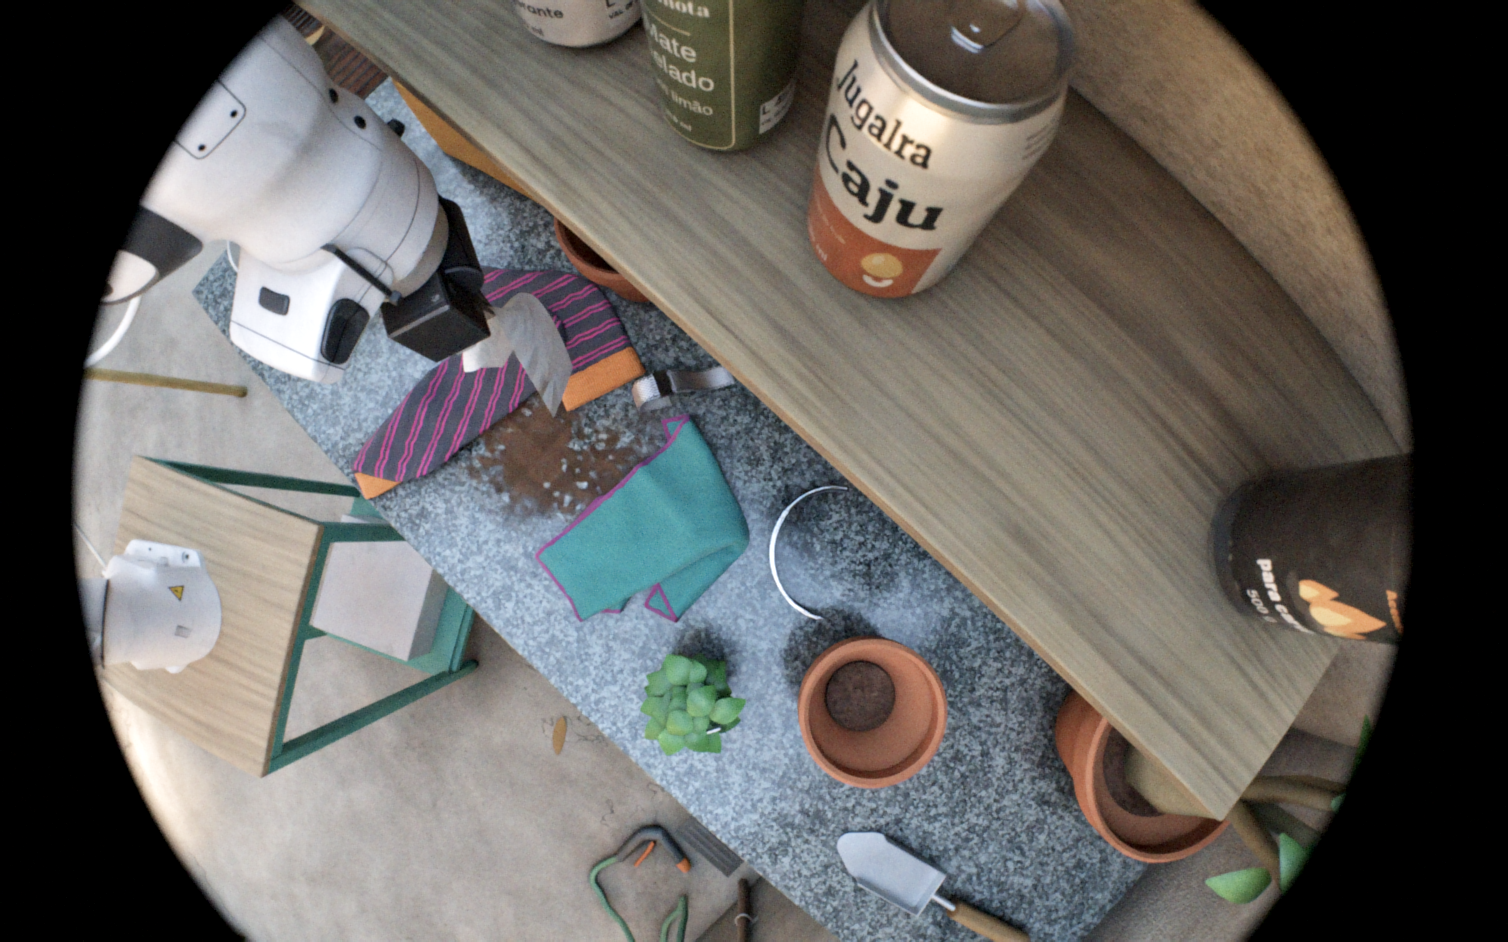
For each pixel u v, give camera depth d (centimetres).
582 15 22.2
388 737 143.5
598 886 140.1
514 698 144.4
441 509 61.5
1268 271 24.5
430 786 142.7
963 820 59.6
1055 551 23.6
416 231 26.7
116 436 148.4
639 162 24.6
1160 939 52.5
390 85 64.9
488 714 144.1
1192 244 24.5
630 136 24.7
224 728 71.8
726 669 60.6
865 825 59.5
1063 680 60.6
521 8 22.3
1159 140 23.9
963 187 15.3
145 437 148.4
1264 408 24.0
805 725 49.2
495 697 144.4
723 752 60.0
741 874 141.7
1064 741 56.2
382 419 62.1
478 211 63.7
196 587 70.3
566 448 61.9
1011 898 59.0
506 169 25.4
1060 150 24.7
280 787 142.3
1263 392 24.0
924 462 23.8
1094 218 24.5
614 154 24.6
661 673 51.1
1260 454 23.9
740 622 60.9
